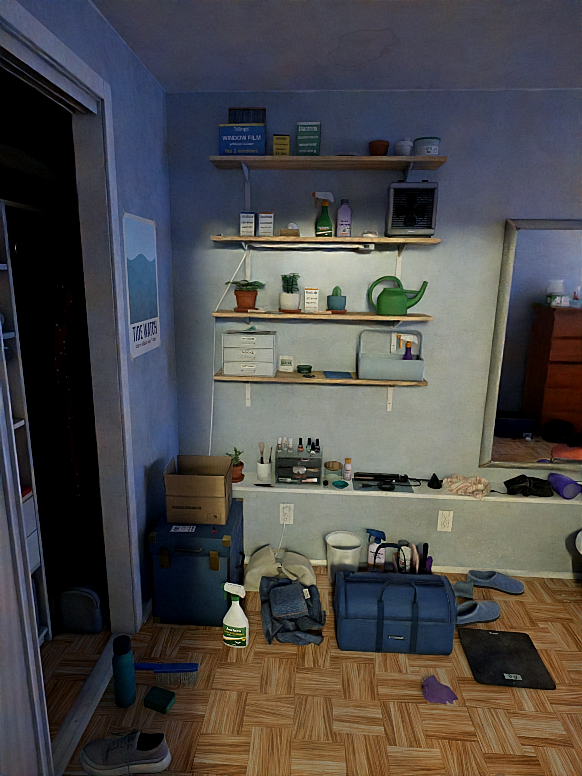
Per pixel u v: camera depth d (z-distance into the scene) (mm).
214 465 2285
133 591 2019
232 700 1751
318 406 2559
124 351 1826
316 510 2511
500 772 1512
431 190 2155
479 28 1643
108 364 1796
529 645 2000
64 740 1589
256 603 2264
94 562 2189
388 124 2232
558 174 2235
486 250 2329
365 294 2412
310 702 1748
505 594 2355
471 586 2370
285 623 2040
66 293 1826
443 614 1921
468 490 2432
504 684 1809
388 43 1761
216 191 2346
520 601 2306
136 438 2015
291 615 2057
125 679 1688
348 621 1945
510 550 2493
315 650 1988
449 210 2299
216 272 2434
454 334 2429
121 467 1887
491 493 2454
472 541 2495
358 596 1957
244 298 2294
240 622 1967
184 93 2257
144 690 1787
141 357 2046
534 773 1511
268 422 2597
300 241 2208
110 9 1559
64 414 1958
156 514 2309
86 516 2605
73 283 1907
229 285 2338
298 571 2376
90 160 1636
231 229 2382
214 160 2124
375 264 2377
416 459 2591
